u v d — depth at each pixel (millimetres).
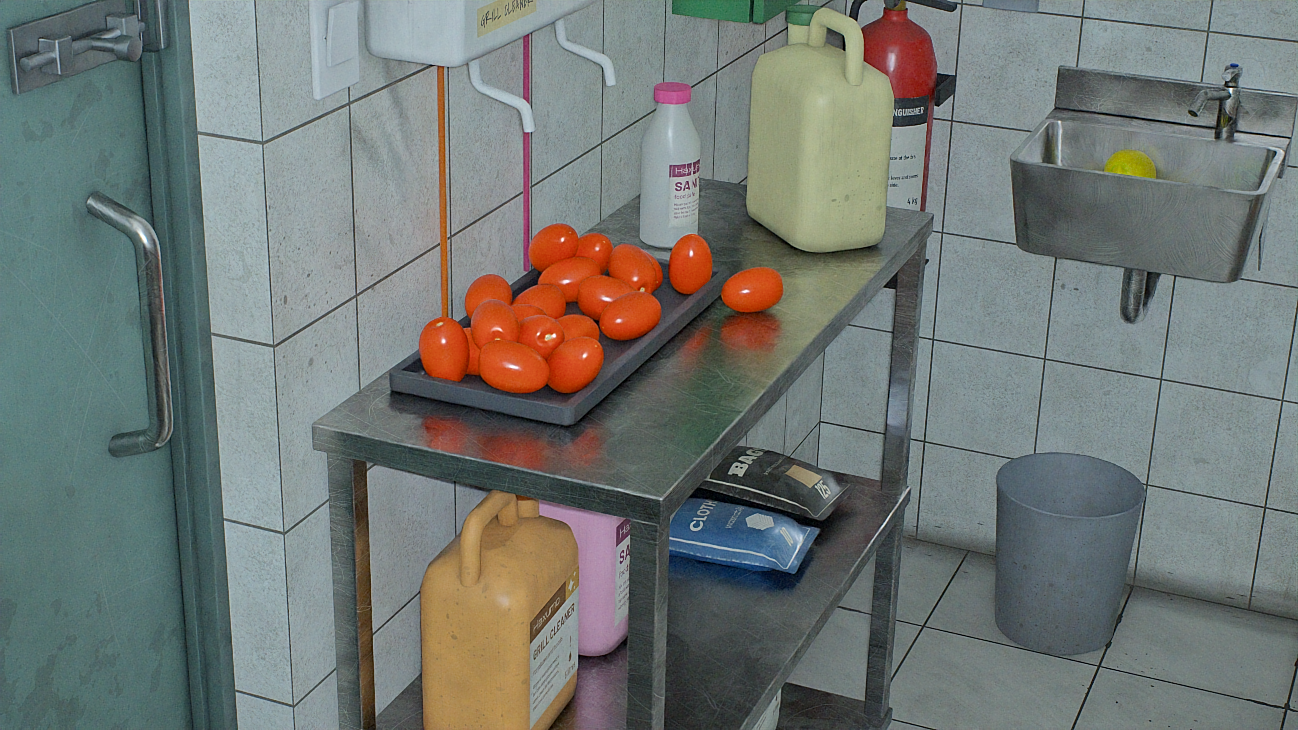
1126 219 2991
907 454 2750
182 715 2066
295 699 2058
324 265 1959
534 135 2349
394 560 2209
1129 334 3404
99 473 1861
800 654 2395
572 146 2455
